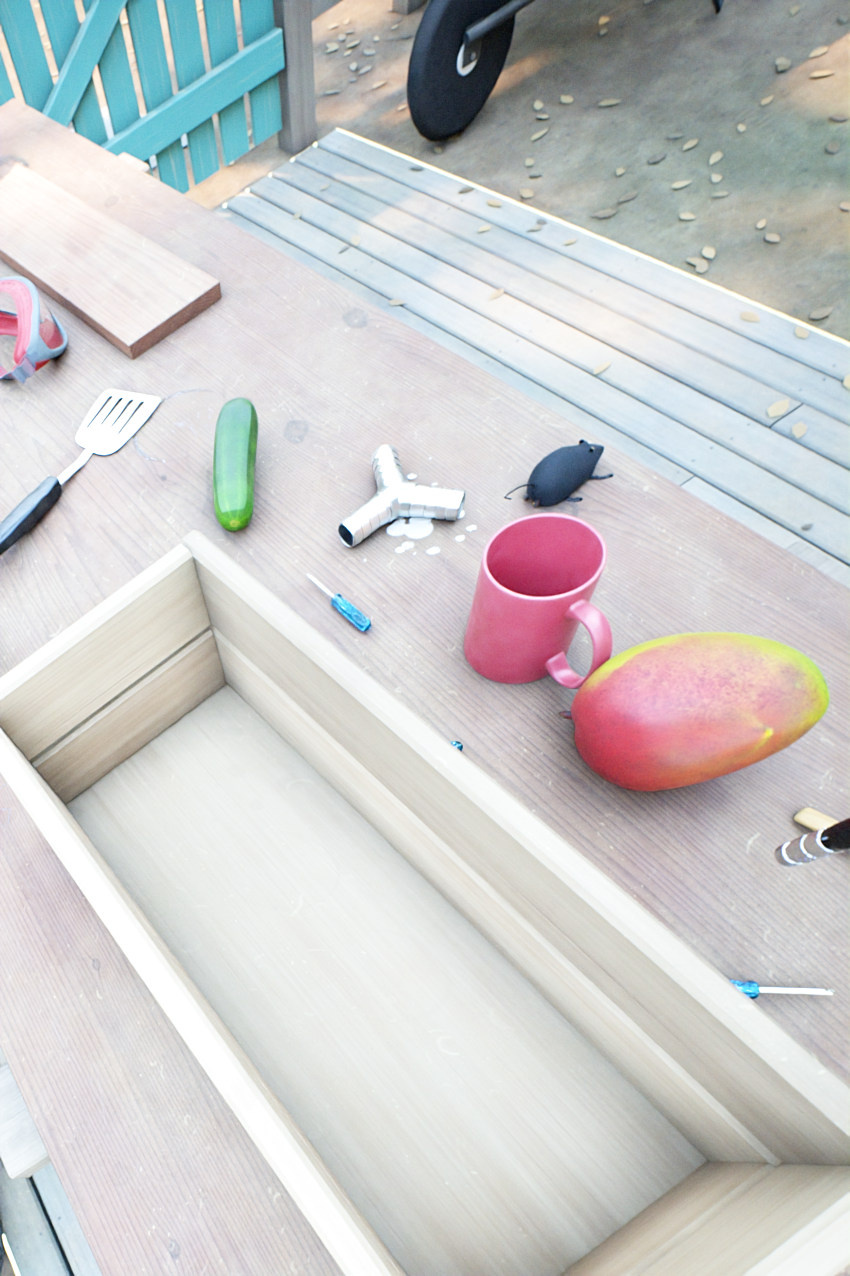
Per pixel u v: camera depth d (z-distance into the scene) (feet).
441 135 6.799
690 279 5.412
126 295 2.881
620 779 1.522
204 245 2.972
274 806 1.769
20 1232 4.104
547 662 1.740
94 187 3.422
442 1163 1.374
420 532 2.093
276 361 2.562
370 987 1.538
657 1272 0.993
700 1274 0.903
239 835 1.765
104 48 6.205
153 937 1.342
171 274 2.849
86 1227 1.612
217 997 1.625
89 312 2.908
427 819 1.352
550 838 1.077
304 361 2.521
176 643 1.699
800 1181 0.939
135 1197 1.607
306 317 2.610
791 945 1.435
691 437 4.876
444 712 1.851
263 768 1.818
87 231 3.161
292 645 1.370
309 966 1.593
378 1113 1.439
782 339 4.970
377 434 2.289
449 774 1.166
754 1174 1.061
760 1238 0.879
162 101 6.774
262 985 1.606
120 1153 1.654
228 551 2.275
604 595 1.849
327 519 2.211
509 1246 1.293
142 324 2.773
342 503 2.219
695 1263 0.939
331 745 1.545
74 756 1.799
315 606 2.097
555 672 1.741
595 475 1.992
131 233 3.052
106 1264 1.570
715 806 1.577
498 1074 1.405
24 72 6.149
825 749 1.557
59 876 1.988
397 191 6.850
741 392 4.897
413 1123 1.414
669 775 1.445
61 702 1.627
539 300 5.767
